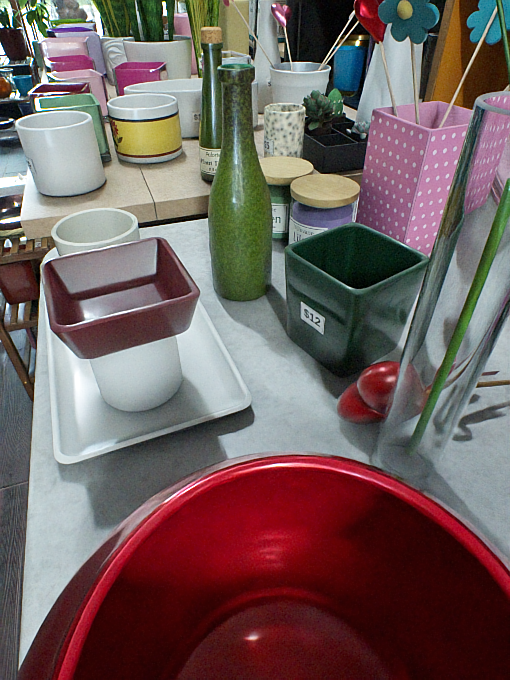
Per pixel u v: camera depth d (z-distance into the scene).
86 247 0.348
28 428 1.241
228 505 0.205
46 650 0.112
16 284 1.158
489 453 0.299
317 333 0.348
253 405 0.333
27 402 1.317
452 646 0.182
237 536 0.214
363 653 0.204
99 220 0.404
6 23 2.992
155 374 0.302
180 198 0.616
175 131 0.721
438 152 0.390
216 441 0.308
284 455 0.144
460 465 0.292
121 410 0.323
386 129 0.421
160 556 0.195
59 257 0.297
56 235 0.360
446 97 0.799
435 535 0.178
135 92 0.788
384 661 0.200
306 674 0.199
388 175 0.436
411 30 0.320
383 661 0.200
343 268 0.393
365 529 0.205
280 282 0.465
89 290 0.311
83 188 0.619
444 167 0.404
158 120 0.687
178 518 0.192
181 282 0.283
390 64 0.722
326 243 0.364
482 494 0.276
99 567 0.124
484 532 0.257
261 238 0.398
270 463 0.141
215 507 0.202
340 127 0.765
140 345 0.276
